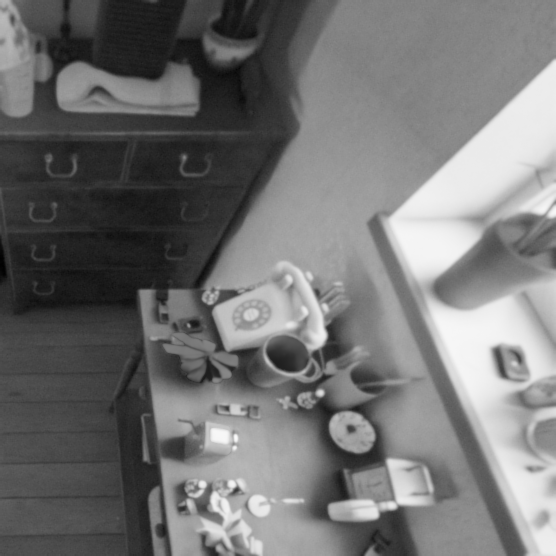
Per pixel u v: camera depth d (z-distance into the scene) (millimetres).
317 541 719
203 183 1164
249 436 794
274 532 724
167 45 951
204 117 1028
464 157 644
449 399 637
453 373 638
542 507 558
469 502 626
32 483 1515
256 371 799
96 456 1557
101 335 1768
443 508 667
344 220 880
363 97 823
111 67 1000
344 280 882
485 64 596
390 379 767
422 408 703
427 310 684
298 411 816
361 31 826
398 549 715
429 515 692
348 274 870
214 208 1250
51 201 1213
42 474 1528
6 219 1276
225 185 1172
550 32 520
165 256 1421
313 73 973
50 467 1539
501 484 570
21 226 1306
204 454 693
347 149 868
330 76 916
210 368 775
